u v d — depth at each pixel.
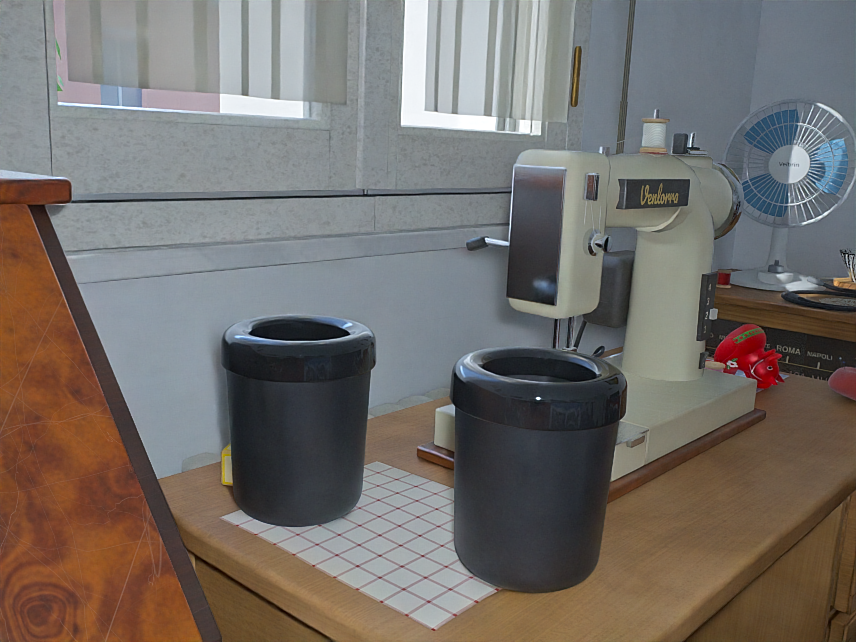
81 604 0.486
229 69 0.945
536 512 0.582
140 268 0.913
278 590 0.619
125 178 0.920
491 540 0.598
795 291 1.763
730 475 0.856
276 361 0.648
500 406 0.569
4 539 0.480
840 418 1.061
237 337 0.669
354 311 1.208
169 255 0.936
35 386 0.540
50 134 0.854
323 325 0.746
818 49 1.965
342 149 1.141
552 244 0.791
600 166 0.803
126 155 0.916
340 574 0.627
